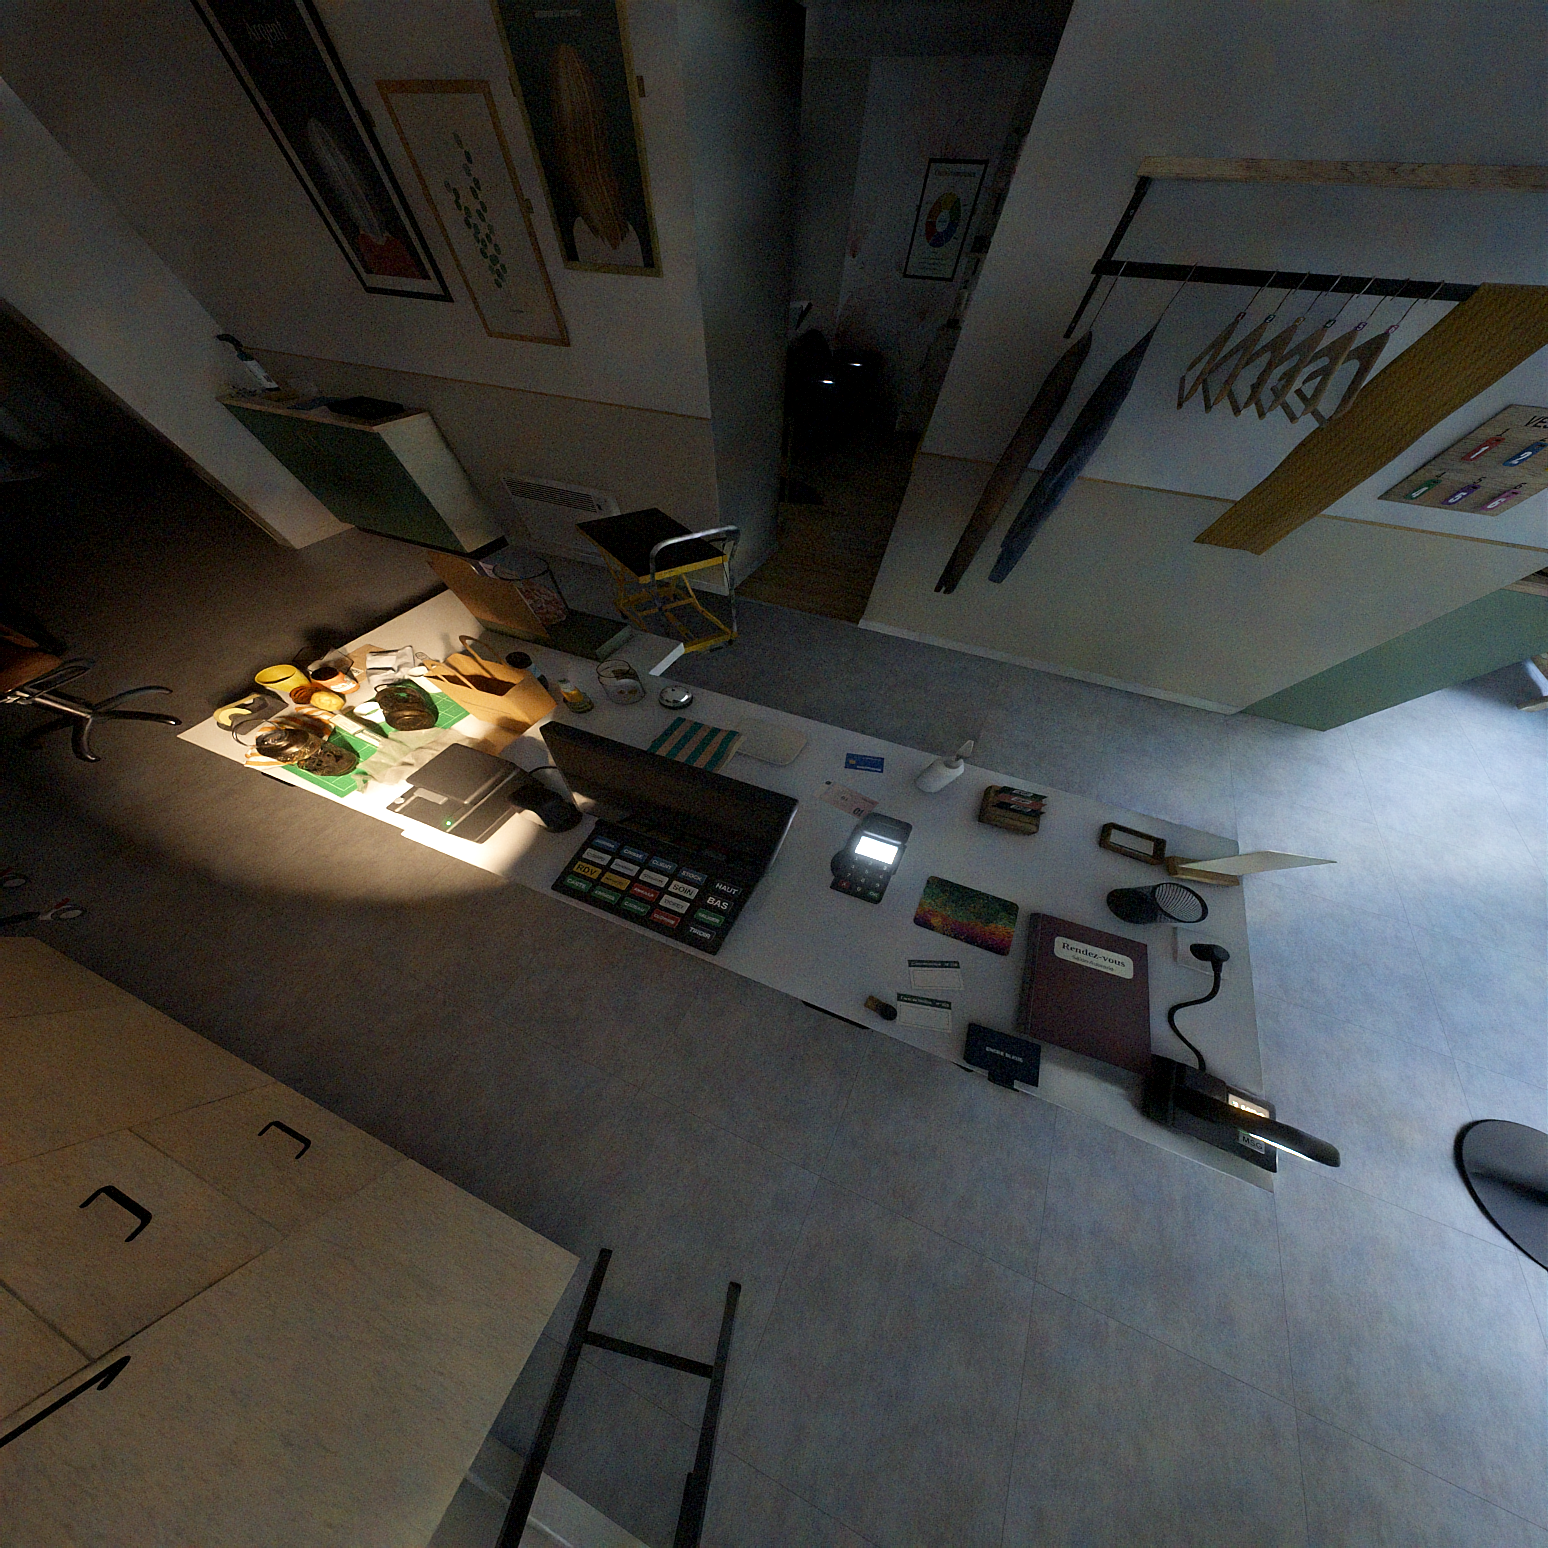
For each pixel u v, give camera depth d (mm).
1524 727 2190
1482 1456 904
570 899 711
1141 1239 1080
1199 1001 632
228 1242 749
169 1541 460
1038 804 786
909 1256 1053
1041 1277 1038
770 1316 992
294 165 1503
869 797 844
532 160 1296
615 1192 1106
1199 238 1024
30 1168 744
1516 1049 1346
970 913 711
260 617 2459
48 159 1712
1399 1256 1074
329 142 1417
